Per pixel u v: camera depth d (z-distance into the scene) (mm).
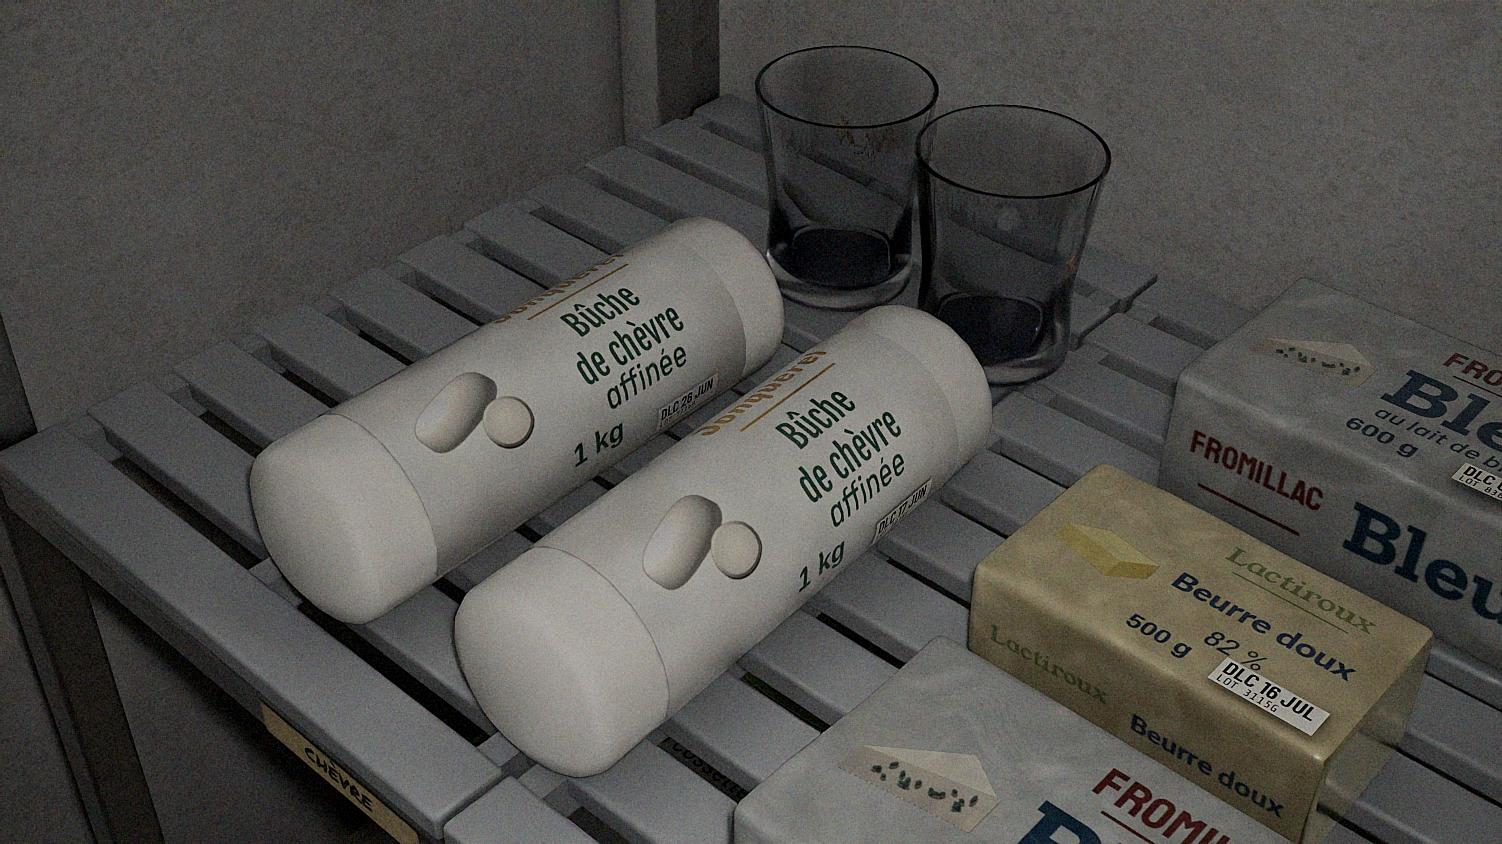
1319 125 750
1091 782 471
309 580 588
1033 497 665
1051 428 701
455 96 964
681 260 671
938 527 651
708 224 692
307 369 733
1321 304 666
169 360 889
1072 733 486
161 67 813
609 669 512
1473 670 594
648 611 525
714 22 913
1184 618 529
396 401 594
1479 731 570
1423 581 596
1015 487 670
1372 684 508
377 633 604
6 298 802
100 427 698
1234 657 516
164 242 856
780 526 563
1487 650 590
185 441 688
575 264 798
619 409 636
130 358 870
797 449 579
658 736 586
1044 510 572
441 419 592
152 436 691
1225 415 623
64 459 678
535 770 555
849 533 588
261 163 881
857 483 588
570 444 621
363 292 777
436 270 792
